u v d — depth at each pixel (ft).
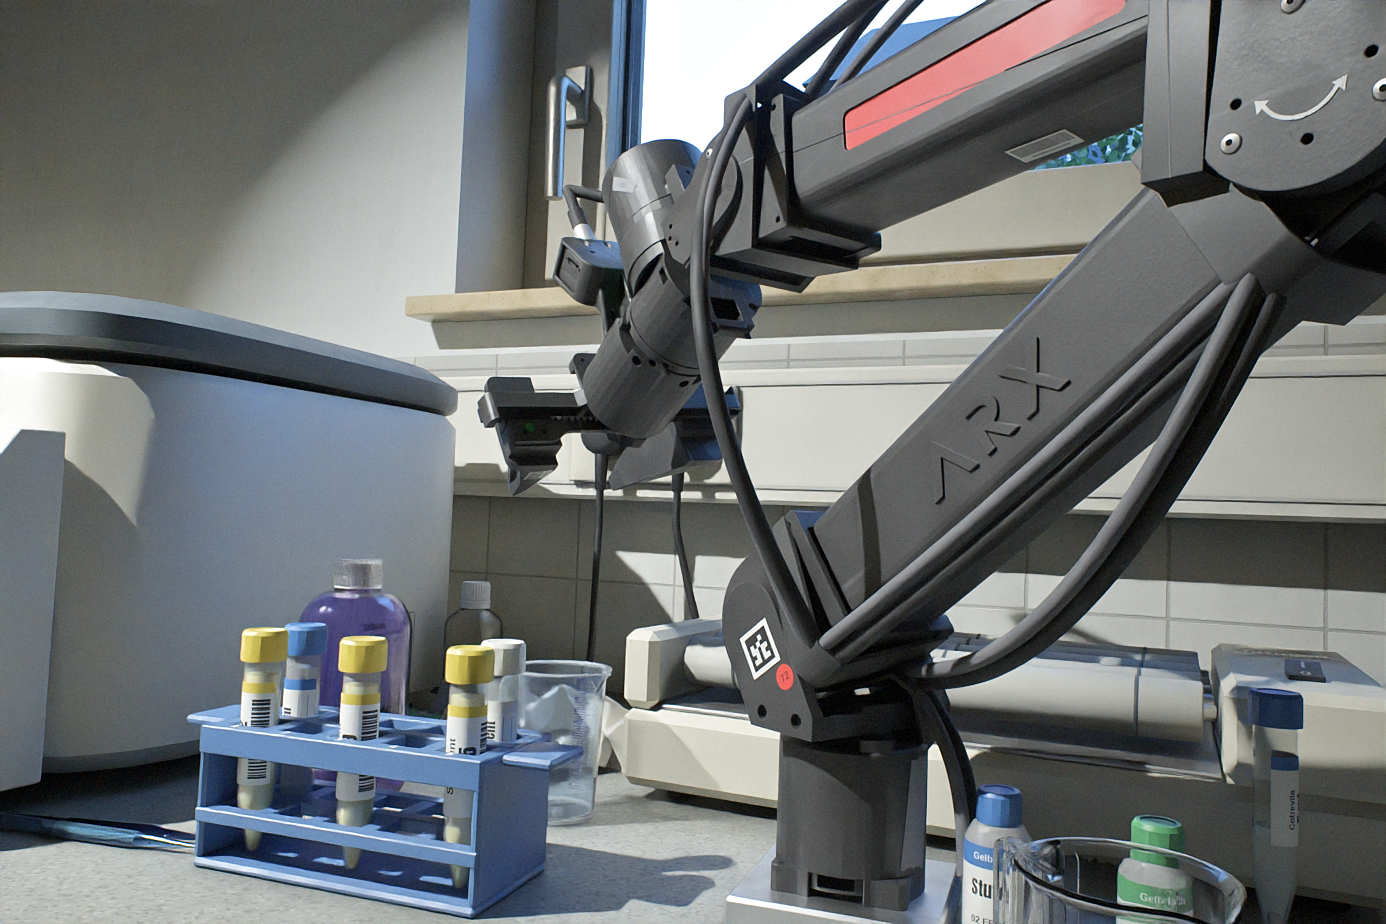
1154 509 0.945
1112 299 1.029
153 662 1.856
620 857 1.589
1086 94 1.105
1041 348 1.091
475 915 1.328
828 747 1.311
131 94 4.105
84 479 1.792
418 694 2.557
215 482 1.958
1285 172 0.851
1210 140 0.904
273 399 2.081
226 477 1.980
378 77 3.600
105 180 4.132
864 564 1.277
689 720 1.870
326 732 1.476
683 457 2.050
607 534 3.090
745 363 2.950
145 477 1.847
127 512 1.829
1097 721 1.634
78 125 4.221
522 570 3.200
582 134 3.627
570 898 1.412
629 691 1.916
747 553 2.908
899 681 1.350
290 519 2.126
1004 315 2.693
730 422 1.224
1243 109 0.883
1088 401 1.045
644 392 1.798
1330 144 0.825
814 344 2.872
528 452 1.836
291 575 2.130
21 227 4.322
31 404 1.787
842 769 1.296
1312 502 2.208
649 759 1.889
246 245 3.797
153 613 1.857
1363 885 1.409
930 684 1.311
